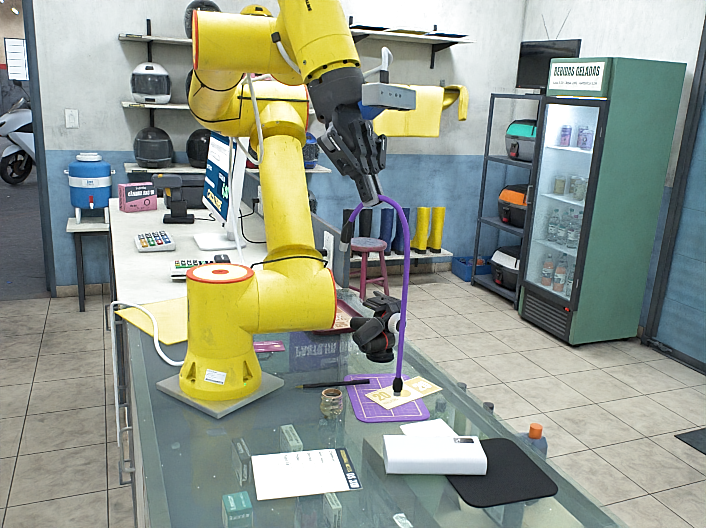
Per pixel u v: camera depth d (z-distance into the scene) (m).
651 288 3.956
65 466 2.417
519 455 0.977
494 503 0.858
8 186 8.186
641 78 3.454
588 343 3.928
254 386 1.115
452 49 4.825
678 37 3.675
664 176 3.716
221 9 4.128
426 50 4.747
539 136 3.943
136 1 3.930
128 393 1.707
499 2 4.866
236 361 1.086
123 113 4.077
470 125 5.065
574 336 3.795
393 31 4.358
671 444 2.807
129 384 1.574
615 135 3.494
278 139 1.224
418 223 4.804
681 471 2.604
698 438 2.859
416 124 4.519
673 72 3.527
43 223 4.196
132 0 3.920
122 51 3.977
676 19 3.681
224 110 1.174
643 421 2.998
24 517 2.129
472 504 0.854
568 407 3.095
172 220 2.427
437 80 4.848
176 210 2.442
